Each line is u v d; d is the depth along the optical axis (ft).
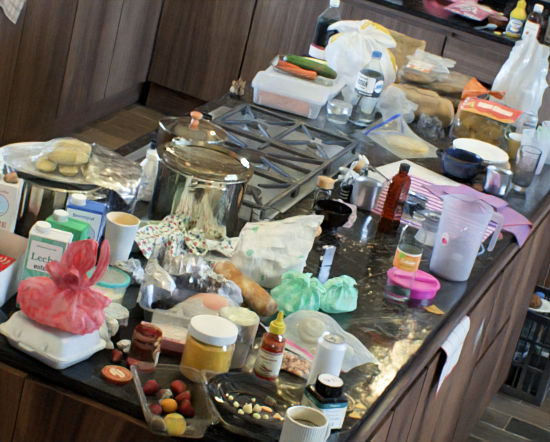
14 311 12.309
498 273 16.325
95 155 13.874
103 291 11.918
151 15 26.351
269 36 26.108
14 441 11.859
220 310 12.333
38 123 23.732
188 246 14.193
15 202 13.060
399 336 13.621
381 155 18.023
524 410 19.940
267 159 16.515
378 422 12.443
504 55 24.815
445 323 14.328
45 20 22.799
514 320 18.762
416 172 17.753
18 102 22.880
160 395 11.547
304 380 12.449
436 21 25.036
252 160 16.531
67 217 12.584
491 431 19.203
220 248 14.324
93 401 11.592
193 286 13.099
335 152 17.701
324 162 16.847
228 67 26.507
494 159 18.514
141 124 26.504
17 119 23.035
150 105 27.419
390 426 13.045
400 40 21.069
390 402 12.650
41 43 22.928
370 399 12.412
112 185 13.622
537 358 20.329
